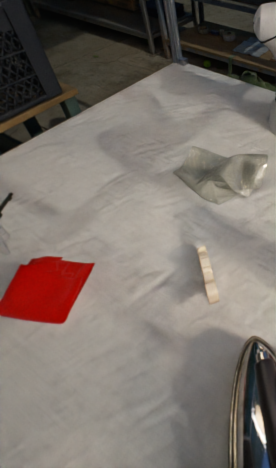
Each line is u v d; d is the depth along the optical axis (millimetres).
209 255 656
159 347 522
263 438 375
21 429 434
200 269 632
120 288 593
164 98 1104
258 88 1193
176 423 451
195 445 434
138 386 481
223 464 422
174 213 733
